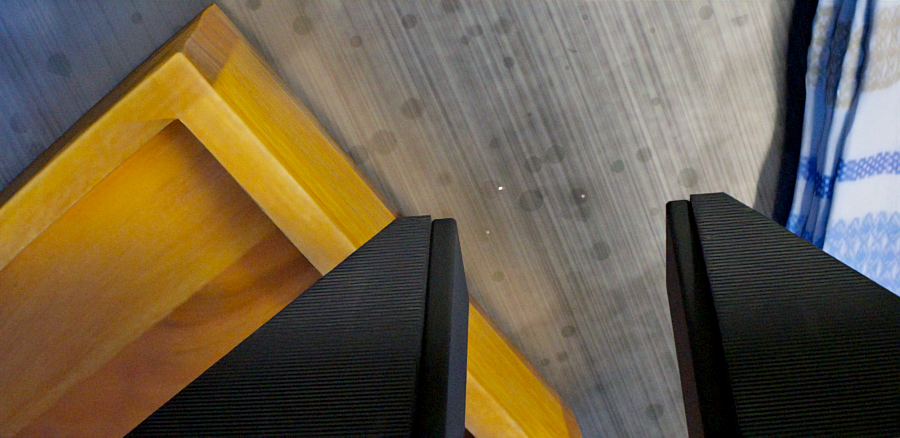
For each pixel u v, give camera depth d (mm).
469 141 280
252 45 263
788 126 282
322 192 237
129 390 292
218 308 283
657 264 296
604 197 288
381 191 284
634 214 290
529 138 280
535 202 287
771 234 81
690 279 80
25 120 271
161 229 274
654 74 275
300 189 227
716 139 283
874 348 70
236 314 284
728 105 279
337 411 72
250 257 278
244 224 274
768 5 269
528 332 303
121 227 273
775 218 293
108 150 221
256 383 75
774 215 292
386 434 70
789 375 69
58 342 285
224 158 223
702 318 76
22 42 263
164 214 272
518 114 278
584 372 309
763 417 66
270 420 72
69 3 260
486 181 284
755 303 75
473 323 277
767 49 274
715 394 71
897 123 265
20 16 261
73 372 289
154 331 285
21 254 274
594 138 281
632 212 290
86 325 283
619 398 313
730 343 72
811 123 272
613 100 277
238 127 221
